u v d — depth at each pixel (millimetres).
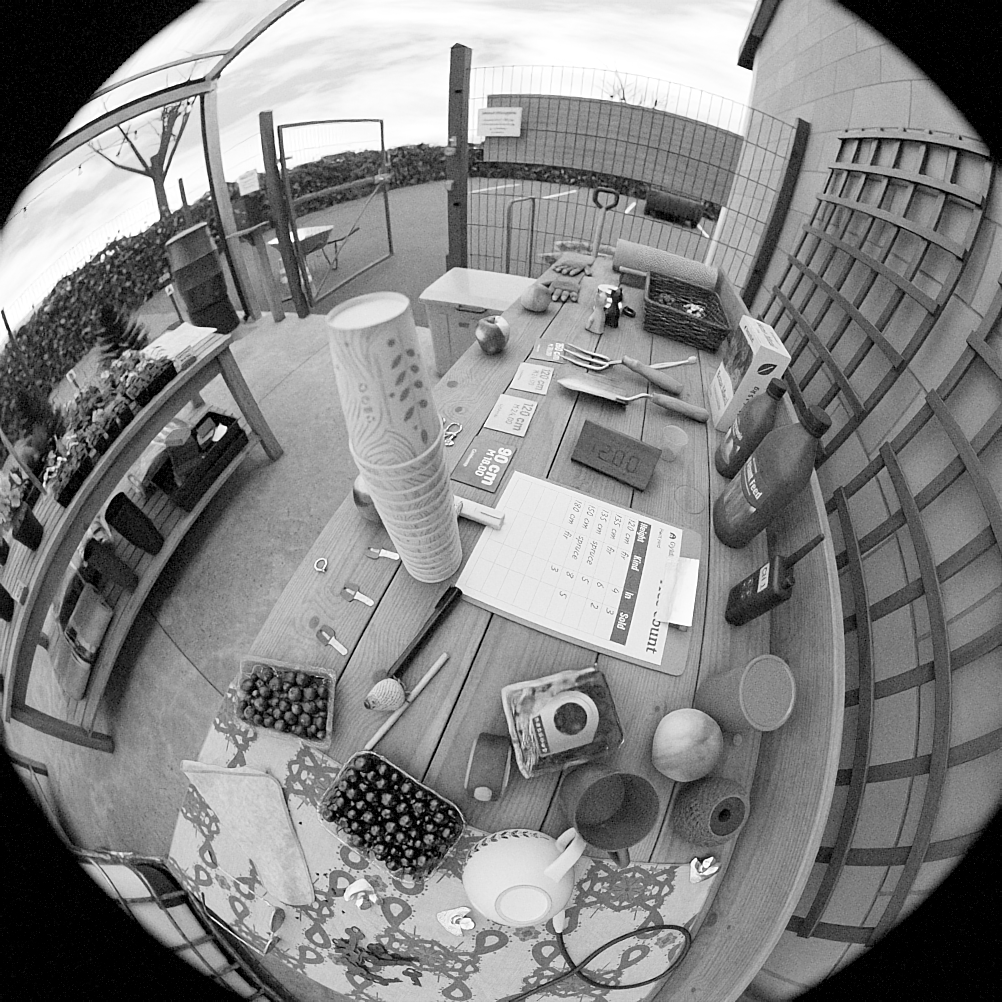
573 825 205
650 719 334
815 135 573
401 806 238
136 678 754
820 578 328
